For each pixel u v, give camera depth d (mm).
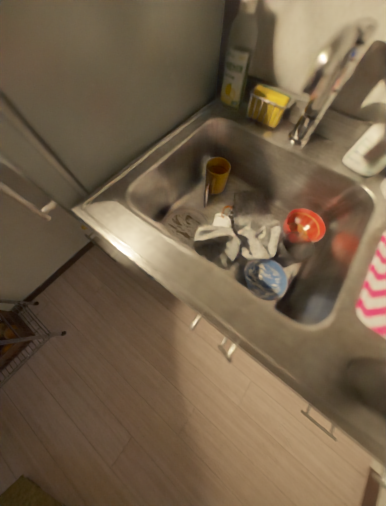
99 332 1007
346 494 772
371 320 265
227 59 388
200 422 859
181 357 966
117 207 342
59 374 923
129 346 982
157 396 896
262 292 443
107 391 899
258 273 467
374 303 275
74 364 943
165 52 323
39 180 280
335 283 313
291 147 422
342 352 250
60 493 755
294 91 420
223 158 529
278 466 803
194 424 855
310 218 502
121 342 989
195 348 985
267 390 916
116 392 898
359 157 368
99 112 293
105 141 330
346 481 788
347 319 268
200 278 289
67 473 779
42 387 900
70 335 998
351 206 416
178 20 309
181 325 1031
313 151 419
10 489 699
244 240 473
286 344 253
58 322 1023
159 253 305
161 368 944
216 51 421
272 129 444
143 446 820
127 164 403
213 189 525
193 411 875
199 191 590
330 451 827
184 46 347
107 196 352
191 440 832
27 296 1023
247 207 531
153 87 344
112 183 365
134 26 263
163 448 819
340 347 253
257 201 549
